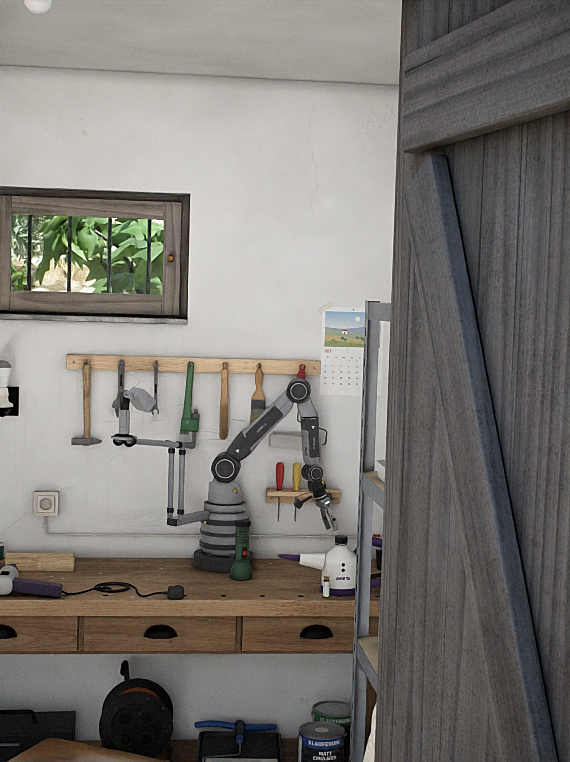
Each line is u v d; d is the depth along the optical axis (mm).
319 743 3760
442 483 930
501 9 800
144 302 4097
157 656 4152
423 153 974
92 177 4008
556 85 727
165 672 4159
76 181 4003
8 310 4050
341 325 4135
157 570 3931
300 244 4100
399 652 1014
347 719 3980
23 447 4049
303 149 4077
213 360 4079
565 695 742
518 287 809
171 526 4124
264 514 4156
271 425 3952
